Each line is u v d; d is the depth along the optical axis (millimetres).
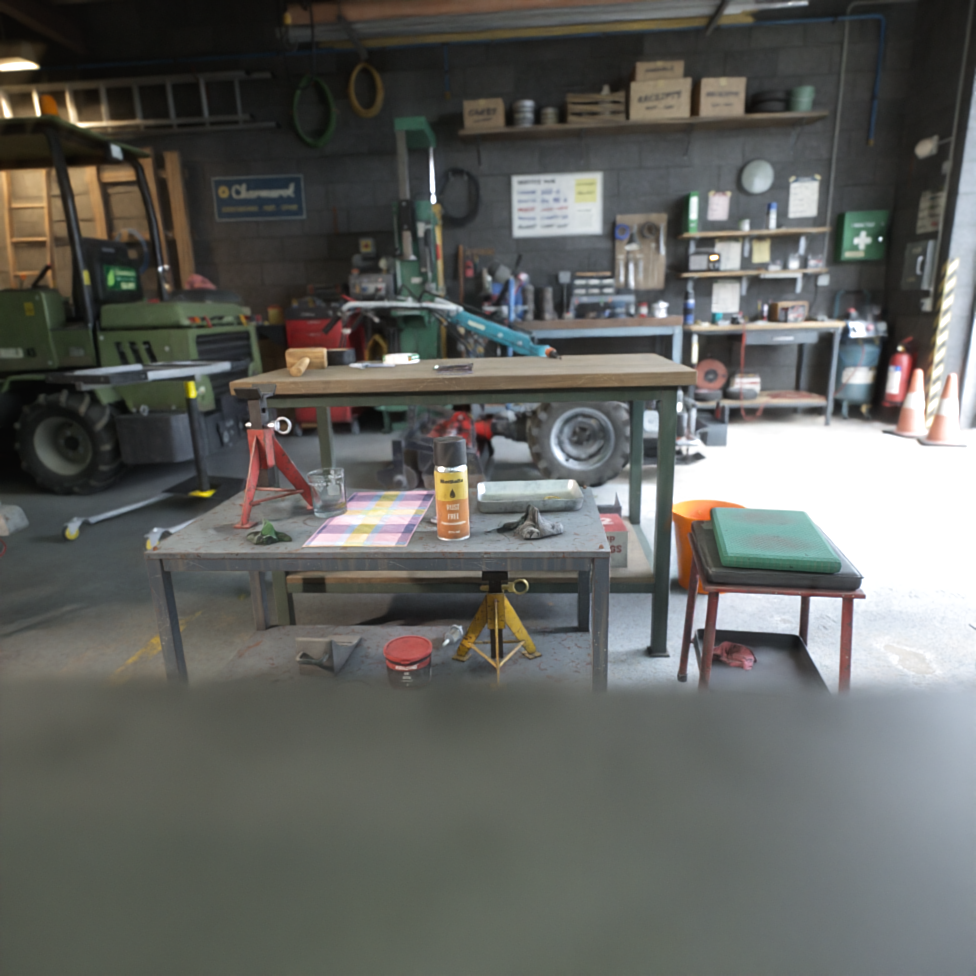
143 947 93
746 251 5438
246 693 154
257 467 1490
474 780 123
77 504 3634
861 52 5027
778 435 4862
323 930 94
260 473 1514
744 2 4200
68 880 104
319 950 91
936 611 2092
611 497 3440
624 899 98
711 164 5302
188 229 5681
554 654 1651
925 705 141
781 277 5484
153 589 1334
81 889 102
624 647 1935
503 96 5280
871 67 5048
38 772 129
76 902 100
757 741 132
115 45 5386
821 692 147
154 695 154
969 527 2831
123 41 5374
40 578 2600
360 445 4992
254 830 113
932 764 123
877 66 5002
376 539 1341
